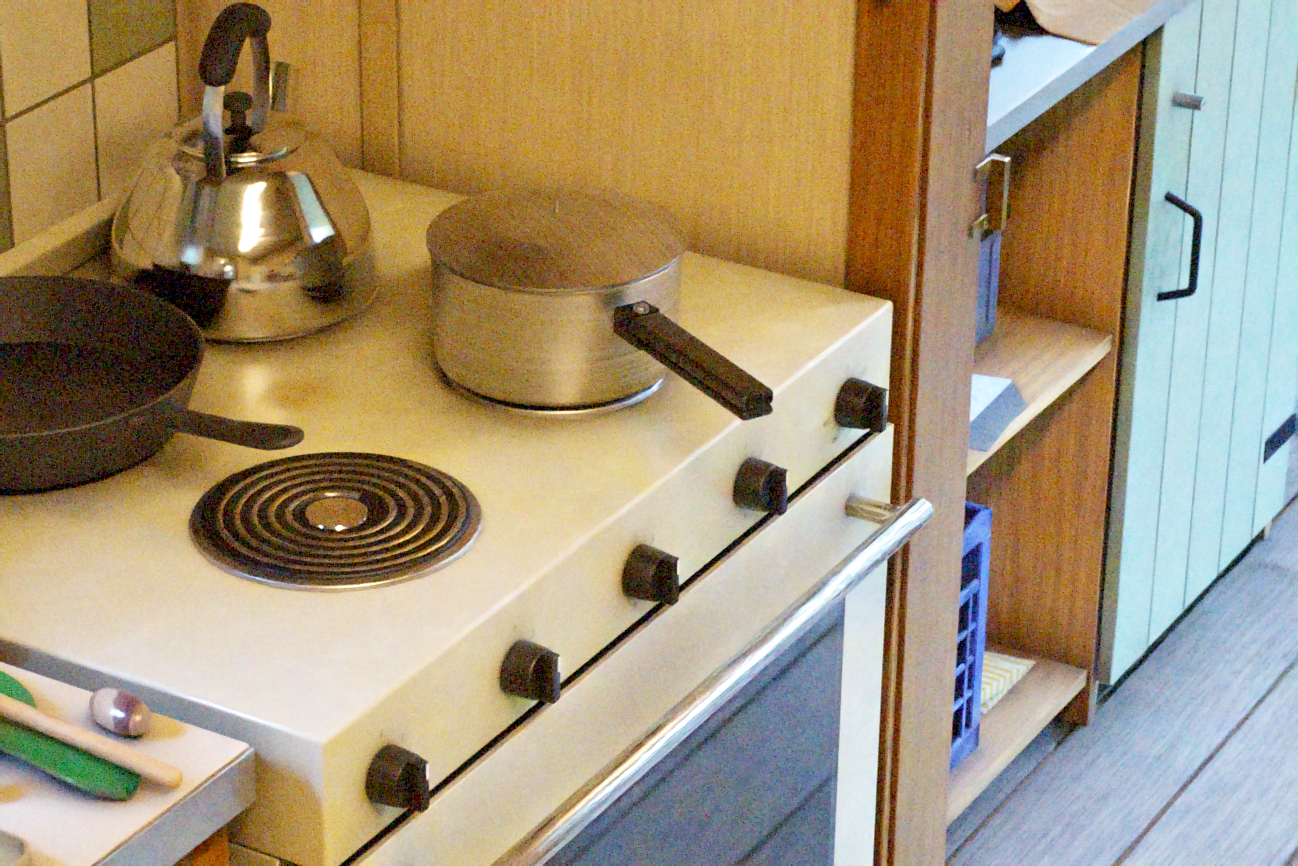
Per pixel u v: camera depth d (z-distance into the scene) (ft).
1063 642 13.336
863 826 10.126
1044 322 12.806
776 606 9.290
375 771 7.767
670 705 8.905
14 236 9.949
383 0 10.023
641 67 9.712
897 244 9.481
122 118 10.231
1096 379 12.839
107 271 9.595
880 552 9.266
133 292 9.038
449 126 10.102
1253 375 13.838
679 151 9.755
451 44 9.991
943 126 9.405
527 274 8.735
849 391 9.335
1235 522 14.076
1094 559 13.131
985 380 12.295
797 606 8.986
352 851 7.805
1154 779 13.123
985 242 12.455
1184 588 13.772
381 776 7.760
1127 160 12.446
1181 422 13.280
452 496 8.479
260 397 8.969
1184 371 13.177
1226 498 13.916
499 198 9.051
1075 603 13.244
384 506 8.433
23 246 9.486
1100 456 12.952
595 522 8.434
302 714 7.686
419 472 8.581
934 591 10.103
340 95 10.249
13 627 7.985
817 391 9.238
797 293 9.534
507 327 8.779
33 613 8.039
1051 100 11.457
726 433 8.856
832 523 9.461
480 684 8.107
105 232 9.668
